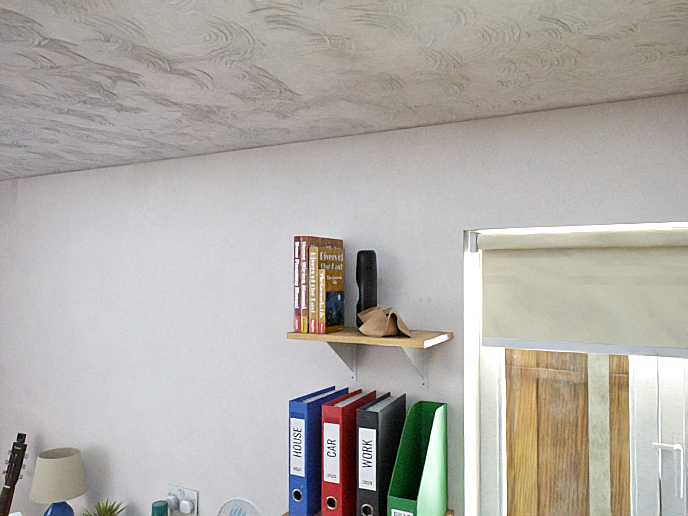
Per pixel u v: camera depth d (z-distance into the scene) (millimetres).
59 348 2440
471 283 1682
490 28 1007
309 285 1591
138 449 2203
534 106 1479
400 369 1697
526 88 1335
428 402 1635
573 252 1532
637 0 900
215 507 2017
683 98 1369
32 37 1046
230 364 2000
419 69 1207
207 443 2041
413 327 1681
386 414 1507
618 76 1254
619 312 1471
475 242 1610
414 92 1365
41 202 2521
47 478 2094
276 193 1924
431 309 1656
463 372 1607
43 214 2512
